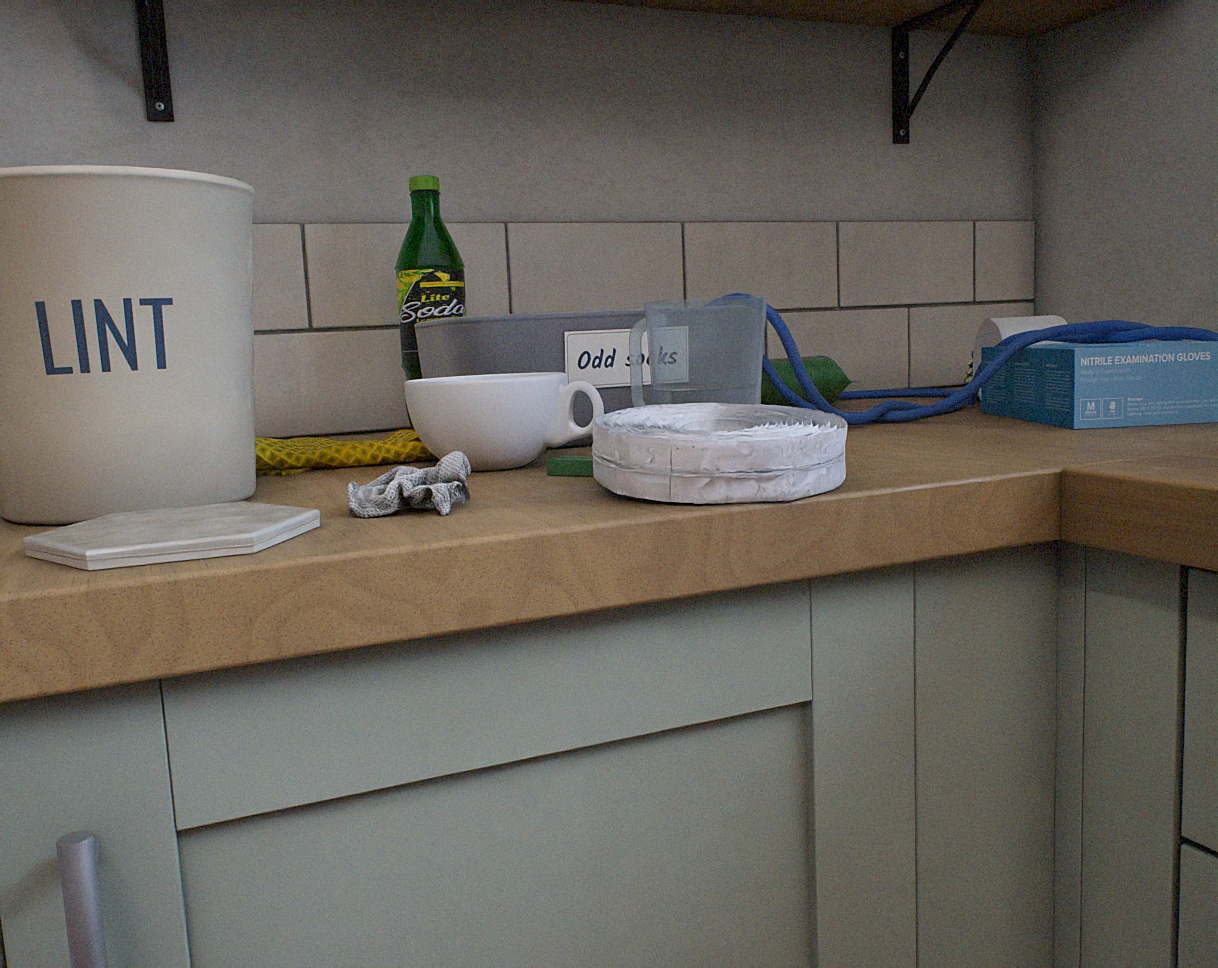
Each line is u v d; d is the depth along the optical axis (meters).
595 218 1.110
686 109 1.137
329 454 0.727
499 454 0.657
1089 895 0.603
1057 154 1.290
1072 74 1.259
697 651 0.515
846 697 0.552
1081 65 1.246
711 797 0.536
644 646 0.503
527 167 1.076
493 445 0.651
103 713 0.413
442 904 0.485
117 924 0.424
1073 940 0.618
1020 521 0.562
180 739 0.426
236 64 0.961
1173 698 0.540
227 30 0.955
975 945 0.609
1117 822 0.580
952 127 1.275
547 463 0.639
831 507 0.514
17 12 0.891
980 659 0.588
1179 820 0.549
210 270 0.547
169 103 0.940
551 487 0.588
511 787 0.493
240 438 0.580
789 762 0.552
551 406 0.662
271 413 0.995
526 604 0.458
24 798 0.406
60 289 0.508
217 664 0.411
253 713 0.436
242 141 0.970
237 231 0.567
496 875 0.494
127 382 0.524
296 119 0.986
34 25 0.897
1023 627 0.598
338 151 1.003
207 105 0.955
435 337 0.814
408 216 1.035
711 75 1.145
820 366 1.037
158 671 0.403
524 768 0.494
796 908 0.564
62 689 0.391
